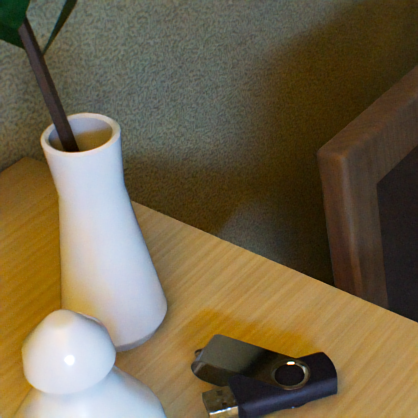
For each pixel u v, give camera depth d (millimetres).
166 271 468
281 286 456
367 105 863
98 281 407
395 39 864
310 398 396
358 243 527
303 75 760
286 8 710
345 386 407
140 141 628
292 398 393
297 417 396
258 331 434
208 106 674
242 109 708
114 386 314
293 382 396
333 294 450
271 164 766
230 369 402
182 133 660
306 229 849
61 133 387
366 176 517
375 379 410
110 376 314
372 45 833
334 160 500
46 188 523
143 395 326
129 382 323
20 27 369
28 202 514
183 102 650
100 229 395
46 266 475
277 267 466
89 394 305
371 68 846
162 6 601
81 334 298
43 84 379
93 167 378
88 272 405
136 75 603
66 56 550
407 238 570
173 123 649
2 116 527
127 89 601
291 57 738
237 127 711
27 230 496
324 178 510
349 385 408
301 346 426
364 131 512
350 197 510
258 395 392
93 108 582
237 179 734
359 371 413
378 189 530
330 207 519
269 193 778
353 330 432
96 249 399
